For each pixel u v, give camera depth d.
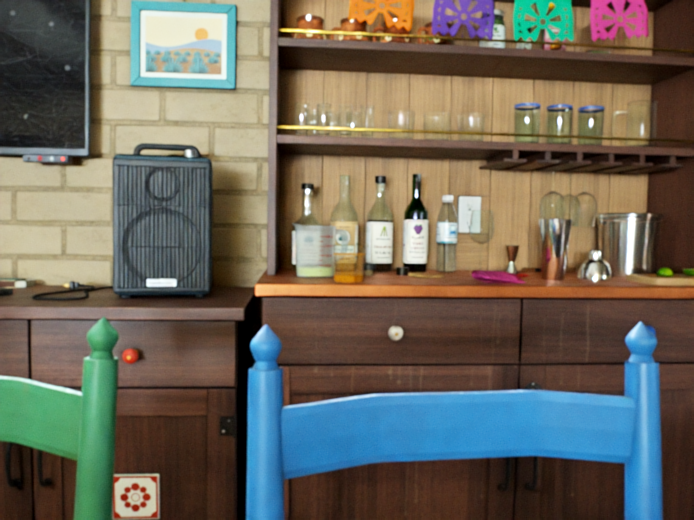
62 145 1.681
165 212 1.477
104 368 0.519
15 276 1.770
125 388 1.365
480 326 1.401
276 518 0.487
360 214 1.828
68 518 1.373
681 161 1.732
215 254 1.814
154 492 1.380
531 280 1.538
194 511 1.397
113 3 1.750
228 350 1.374
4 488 1.348
